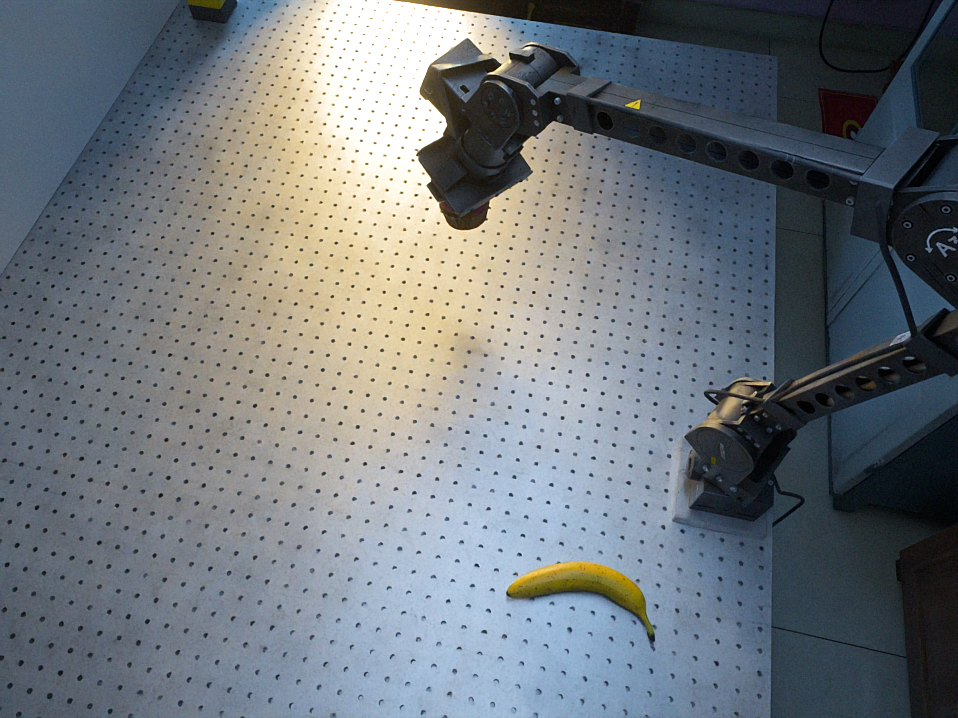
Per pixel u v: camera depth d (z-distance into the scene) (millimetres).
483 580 905
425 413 1017
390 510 949
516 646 868
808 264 2183
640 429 1007
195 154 1257
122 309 1099
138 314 1095
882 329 1619
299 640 870
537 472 976
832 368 633
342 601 895
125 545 924
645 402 1028
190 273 1133
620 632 876
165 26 1424
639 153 1265
